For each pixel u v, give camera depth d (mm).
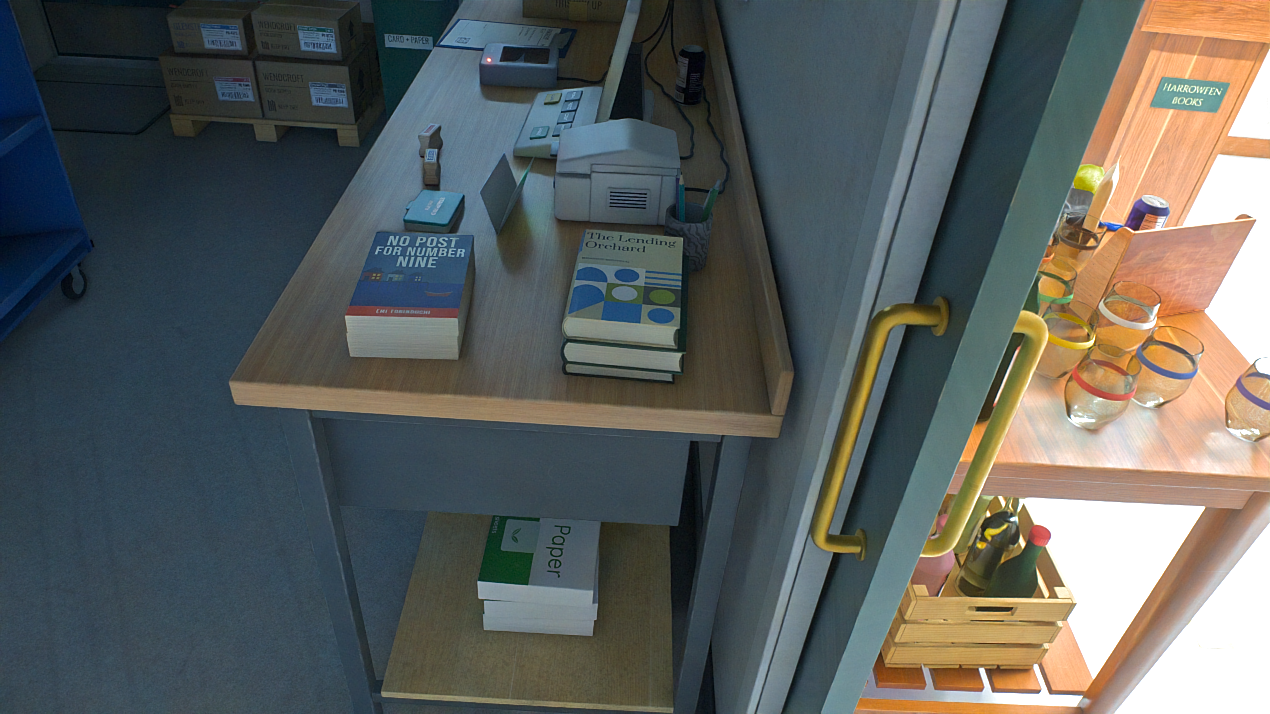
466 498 1356
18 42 2259
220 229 3063
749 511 1395
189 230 3045
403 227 1388
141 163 3430
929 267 775
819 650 1062
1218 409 1213
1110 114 3081
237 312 2676
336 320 1177
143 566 1901
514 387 1090
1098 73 561
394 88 3715
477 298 1241
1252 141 4231
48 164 2476
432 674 1570
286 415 1135
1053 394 1216
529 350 1152
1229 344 1349
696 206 1327
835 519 973
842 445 823
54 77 4088
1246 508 1191
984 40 648
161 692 1668
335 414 1146
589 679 1584
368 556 1968
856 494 953
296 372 1085
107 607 1811
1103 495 1180
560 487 1337
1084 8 536
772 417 1082
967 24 641
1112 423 1173
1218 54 2854
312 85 3516
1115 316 1248
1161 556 2120
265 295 2758
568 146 1403
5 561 1882
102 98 3910
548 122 1682
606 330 1076
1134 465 1107
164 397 2345
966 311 688
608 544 1840
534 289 1270
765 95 1492
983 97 678
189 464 2155
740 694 1287
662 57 2128
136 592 1846
